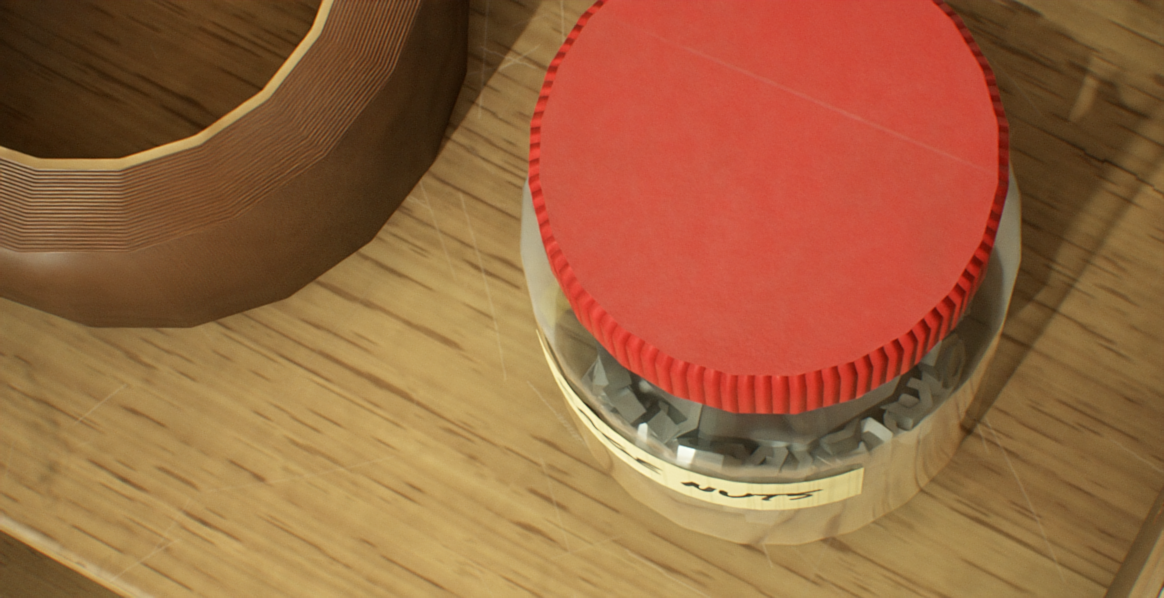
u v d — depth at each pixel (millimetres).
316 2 524
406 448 503
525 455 502
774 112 402
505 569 497
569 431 502
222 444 505
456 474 502
